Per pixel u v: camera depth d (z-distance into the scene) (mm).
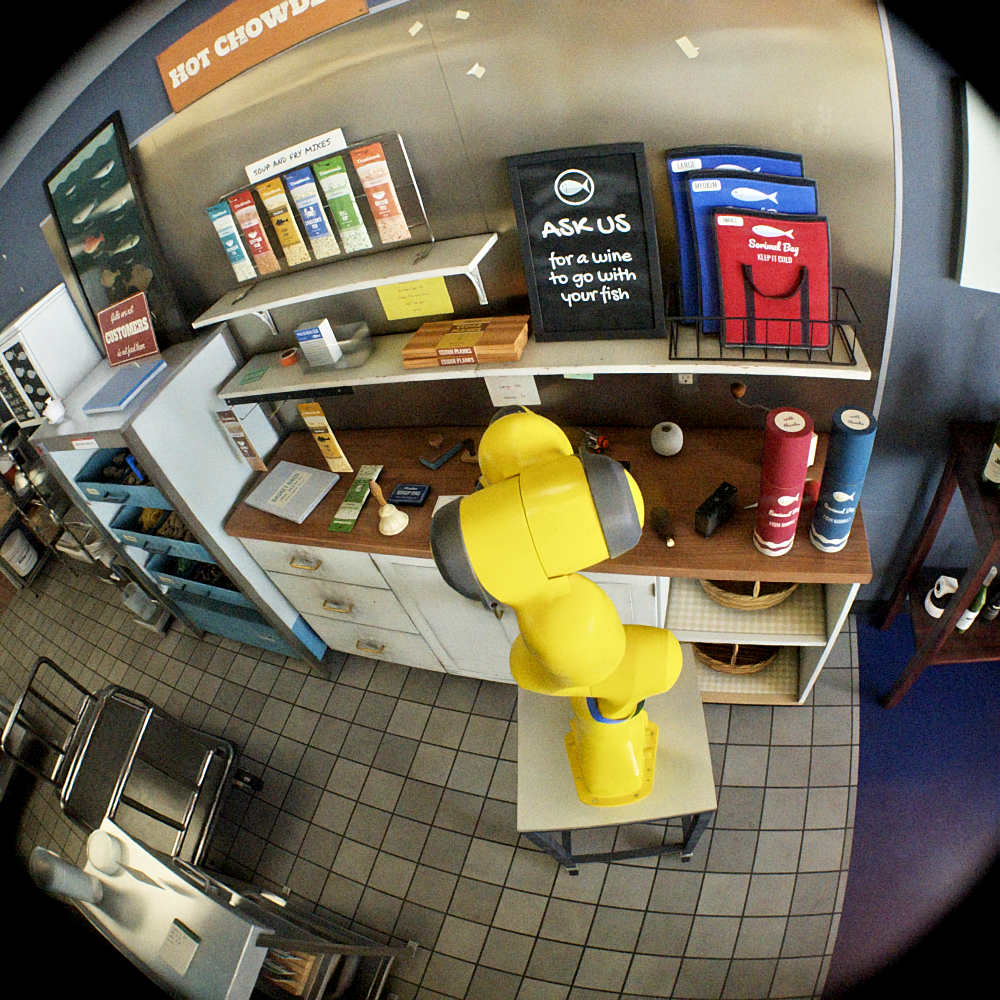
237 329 1646
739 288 1015
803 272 951
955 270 878
